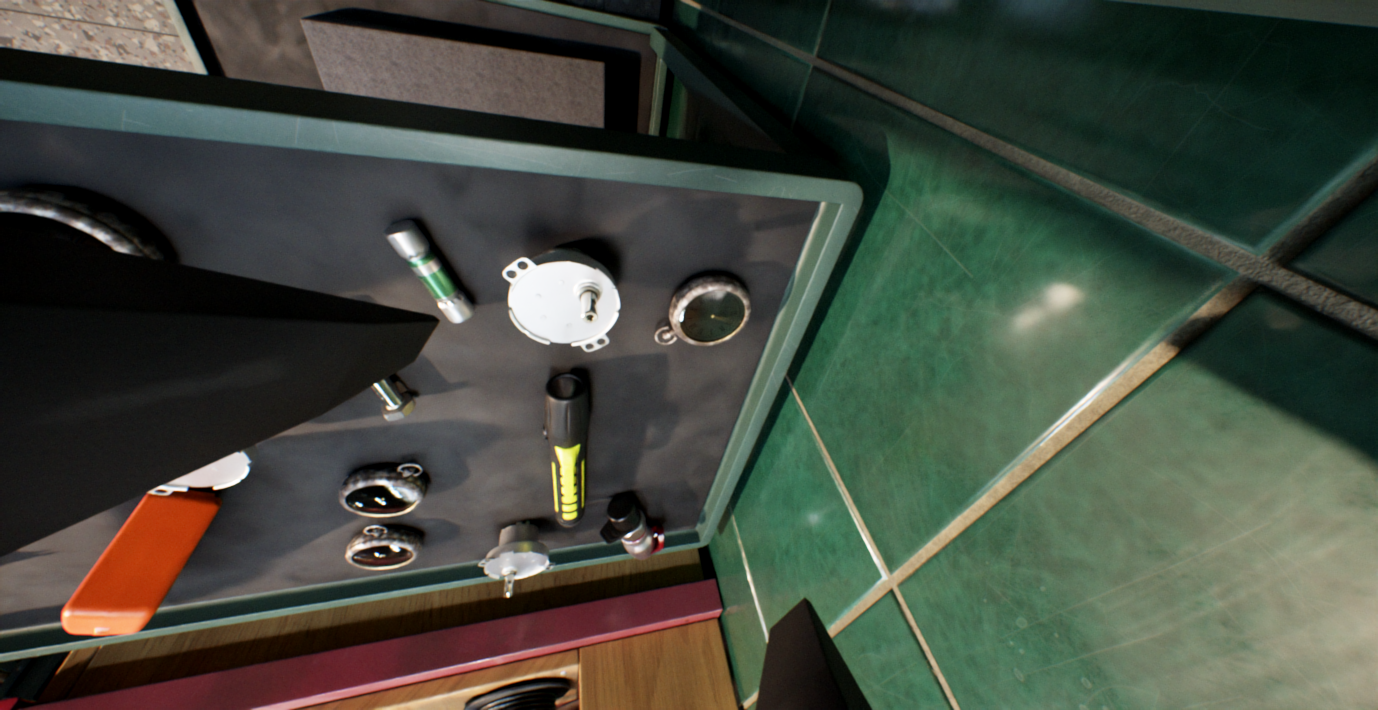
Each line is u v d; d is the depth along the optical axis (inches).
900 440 8.82
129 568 8.49
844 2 10.54
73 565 11.39
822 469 11.57
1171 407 4.85
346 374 2.52
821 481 11.62
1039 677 6.25
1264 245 4.21
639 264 9.37
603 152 7.14
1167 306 4.88
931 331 8.05
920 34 8.27
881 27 9.30
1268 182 4.17
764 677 2.97
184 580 12.91
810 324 12.08
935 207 7.95
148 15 25.80
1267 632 4.20
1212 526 4.55
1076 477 5.77
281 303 2.03
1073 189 5.85
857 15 10.07
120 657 14.49
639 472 14.84
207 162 6.45
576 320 8.45
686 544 18.43
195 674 14.53
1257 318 4.24
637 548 16.28
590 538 17.19
